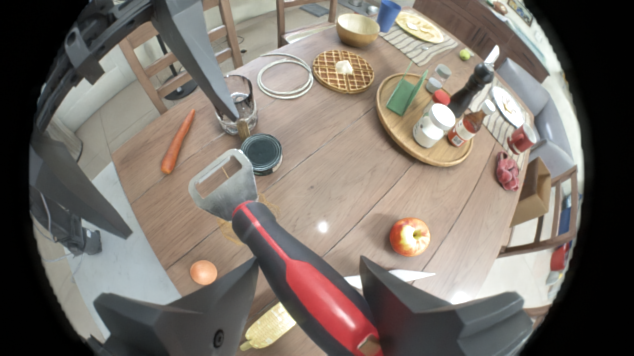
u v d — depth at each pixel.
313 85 0.561
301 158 0.474
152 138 0.464
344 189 0.454
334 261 0.396
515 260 1.144
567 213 1.153
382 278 0.087
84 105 1.201
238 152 0.159
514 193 0.492
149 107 1.389
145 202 0.404
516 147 0.525
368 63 0.596
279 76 0.566
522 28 1.036
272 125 0.501
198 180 0.152
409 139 0.482
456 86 0.637
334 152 0.486
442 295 0.378
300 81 0.563
